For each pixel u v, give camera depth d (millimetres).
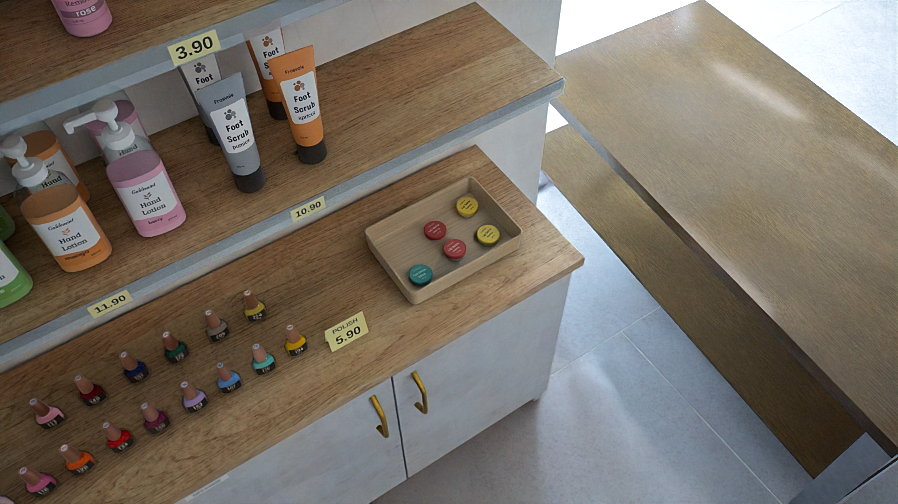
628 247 1921
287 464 1256
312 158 1022
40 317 888
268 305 1286
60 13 708
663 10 2796
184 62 745
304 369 1209
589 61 1940
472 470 1736
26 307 897
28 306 897
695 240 1580
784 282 1511
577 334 1953
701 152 1735
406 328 1253
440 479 1725
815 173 1690
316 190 1004
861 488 1696
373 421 1334
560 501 1689
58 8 703
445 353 1309
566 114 1845
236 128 918
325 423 1232
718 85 1876
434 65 1158
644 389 1855
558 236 1367
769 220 1609
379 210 1412
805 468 1566
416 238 1364
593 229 1970
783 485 1703
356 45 1179
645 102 1842
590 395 1847
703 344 1745
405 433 1457
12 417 1166
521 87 1123
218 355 1228
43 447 1135
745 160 1718
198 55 749
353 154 1044
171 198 929
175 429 1150
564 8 2813
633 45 1977
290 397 1180
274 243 1368
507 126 1559
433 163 1502
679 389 1853
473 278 1313
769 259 1546
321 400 1176
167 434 1145
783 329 1444
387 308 1278
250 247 1364
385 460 1495
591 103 1842
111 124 827
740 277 1520
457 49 1181
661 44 1978
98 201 998
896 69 2573
